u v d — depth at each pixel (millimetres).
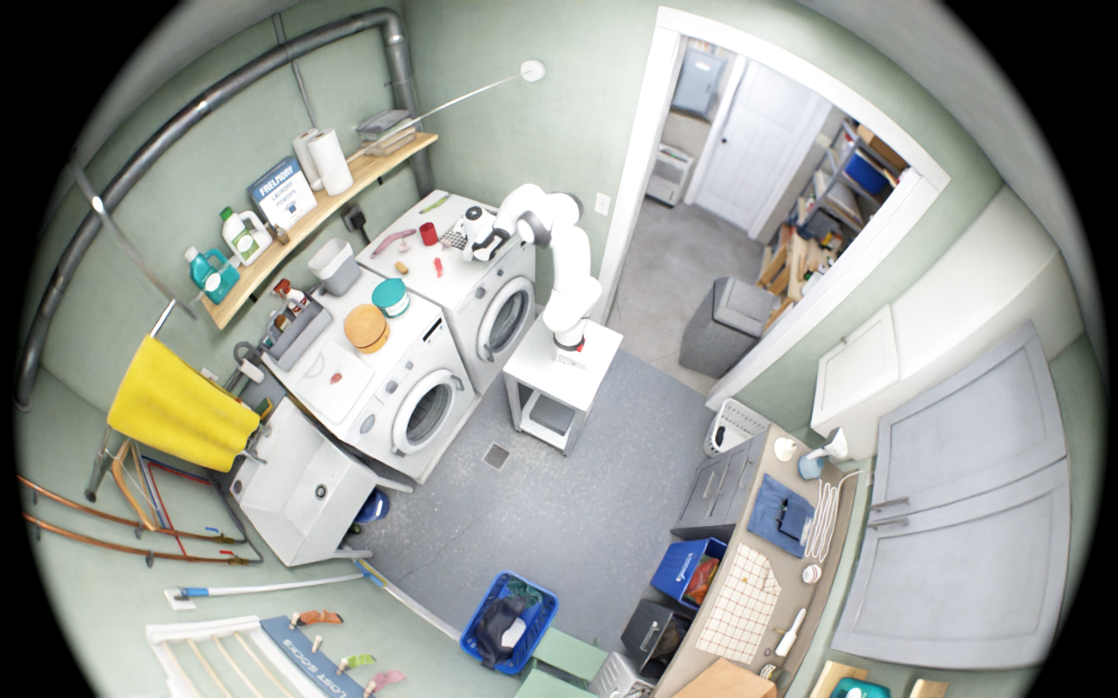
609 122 1054
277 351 1162
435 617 1673
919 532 504
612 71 845
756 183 2722
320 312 1197
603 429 2236
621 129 1060
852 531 1038
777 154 2309
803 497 1211
